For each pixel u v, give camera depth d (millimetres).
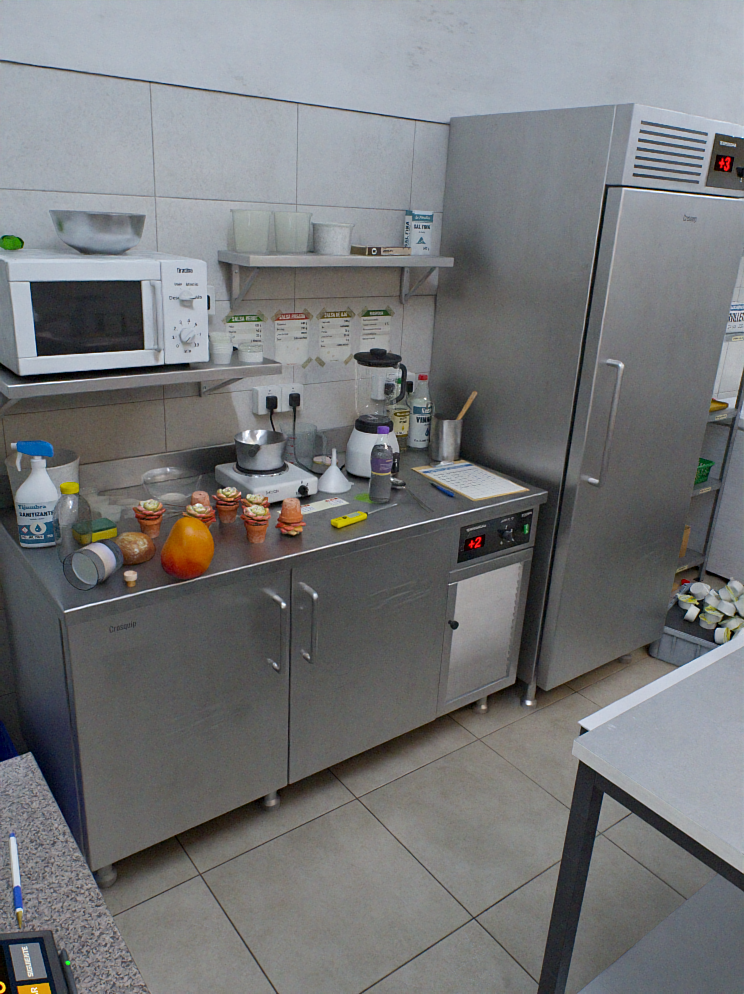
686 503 2892
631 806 1263
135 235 1840
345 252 2359
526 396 2548
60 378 1761
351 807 2343
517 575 2592
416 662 2380
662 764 1278
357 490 2395
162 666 1825
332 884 2073
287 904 2006
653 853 2233
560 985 1505
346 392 2720
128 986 835
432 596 2329
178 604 1798
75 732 1755
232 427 2490
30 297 1653
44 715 2011
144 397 2282
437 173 2661
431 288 2804
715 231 2460
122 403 2249
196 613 1836
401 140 2534
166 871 2084
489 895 2066
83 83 1930
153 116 2053
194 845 2173
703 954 1668
